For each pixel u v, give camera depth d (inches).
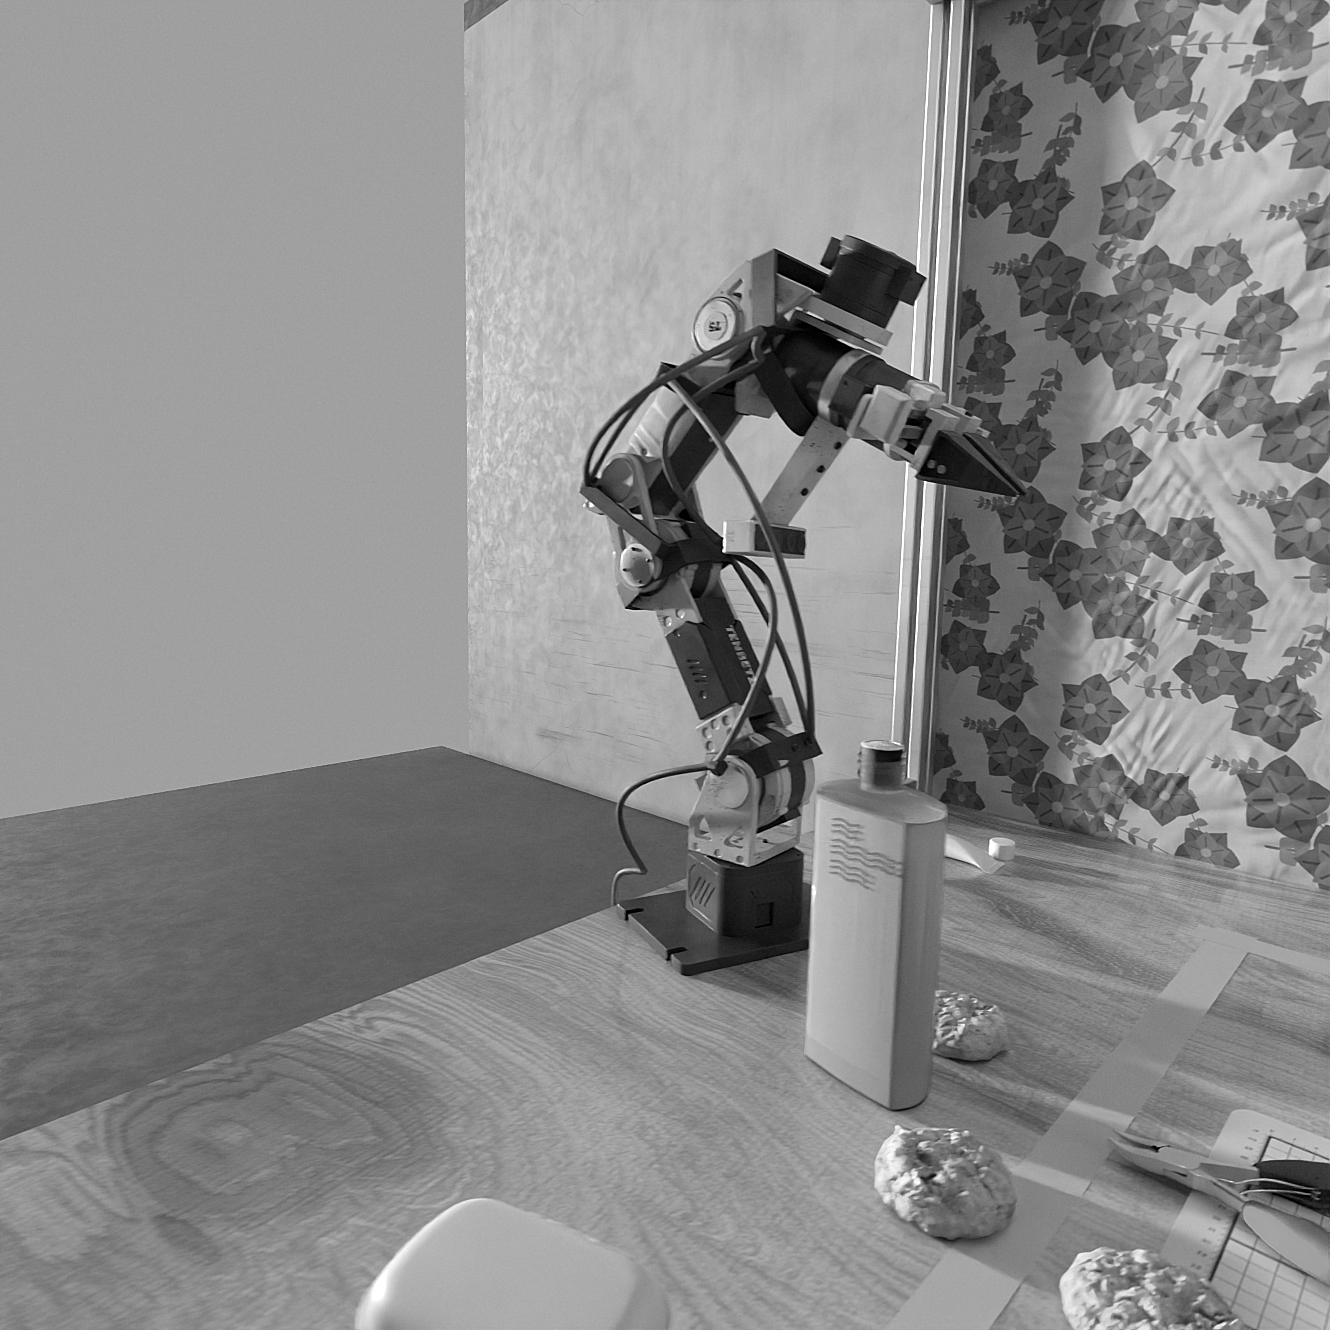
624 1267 13.81
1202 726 35.63
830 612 112.86
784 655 29.10
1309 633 32.95
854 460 108.73
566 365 145.80
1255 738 34.40
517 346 154.72
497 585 164.38
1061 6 37.22
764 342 25.71
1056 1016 23.94
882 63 102.20
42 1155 17.76
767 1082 20.71
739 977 25.73
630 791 29.19
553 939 27.94
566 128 141.47
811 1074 21.06
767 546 26.27
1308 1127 19.50
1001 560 40.79
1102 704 38.21
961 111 39.33
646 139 129.33
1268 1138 18.89
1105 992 25.31
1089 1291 14.04
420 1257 13.90
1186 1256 15.66
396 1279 13.49
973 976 26.10
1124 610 37.31
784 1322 14.30
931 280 40.84
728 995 24.69
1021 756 40.84
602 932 28.52
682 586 28.48
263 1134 18.53
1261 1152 18.44
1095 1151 18.55
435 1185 17.17
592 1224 16.27
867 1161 18.11
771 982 25.48
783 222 113.49
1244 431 33.88
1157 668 36.61
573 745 151.95
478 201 159.65
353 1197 16.81
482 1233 14.40
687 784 133.24
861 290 23.92
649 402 132.90
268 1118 19.04
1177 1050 22.41
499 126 153.68
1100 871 34.98
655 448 28.46
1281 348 32.88
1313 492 32.55
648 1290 13.46
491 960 26.45
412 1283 13.42
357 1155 17.96
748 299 25.46
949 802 43.50
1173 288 35.16
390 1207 16.58
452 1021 23.04
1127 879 34.18
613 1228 16.19
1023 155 38.75
